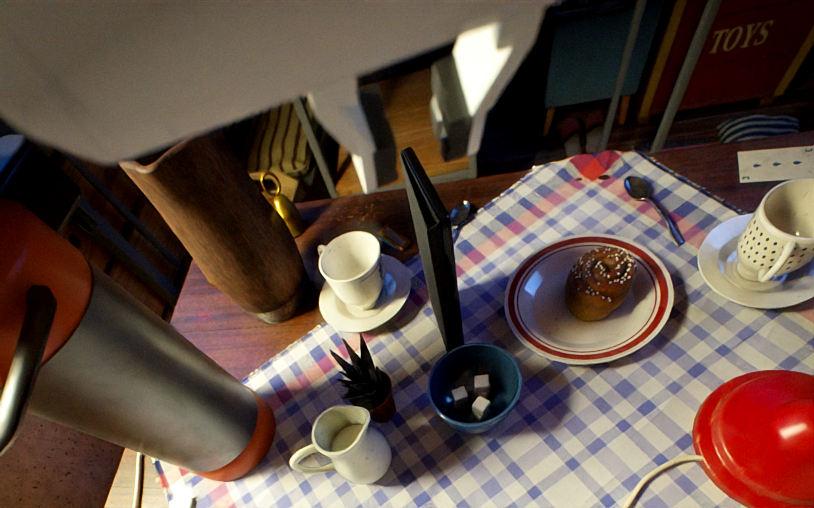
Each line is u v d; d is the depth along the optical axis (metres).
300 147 0.971
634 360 0.344
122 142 0.069
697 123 1.374
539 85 1.608
